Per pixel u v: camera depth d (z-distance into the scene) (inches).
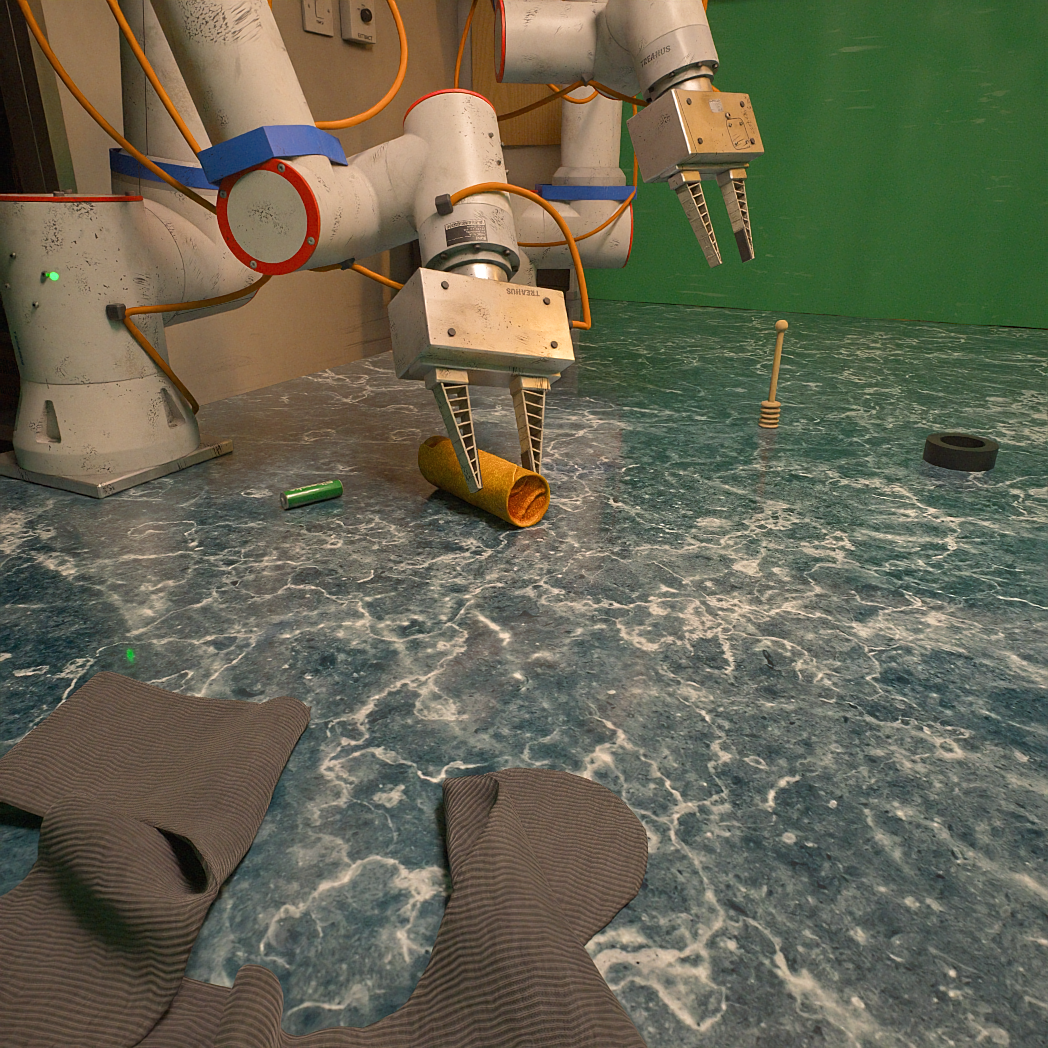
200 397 62.78
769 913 11.66
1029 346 51.66
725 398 39.07
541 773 14.17
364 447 31.57
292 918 11.52
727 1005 10.37
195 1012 10.03
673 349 50.28
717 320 60.73
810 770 14.48
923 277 60.13
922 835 13.08
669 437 33.10
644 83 32.84
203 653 17.86
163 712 15.44
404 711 15.97
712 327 57.84
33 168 50.78
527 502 24.34
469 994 9.77
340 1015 10.21
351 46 70.69
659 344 51.77
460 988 9.86
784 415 36.31
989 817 13.47
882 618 19.52
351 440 32.39
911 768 14.56
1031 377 43.55
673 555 22.69
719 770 14.45
